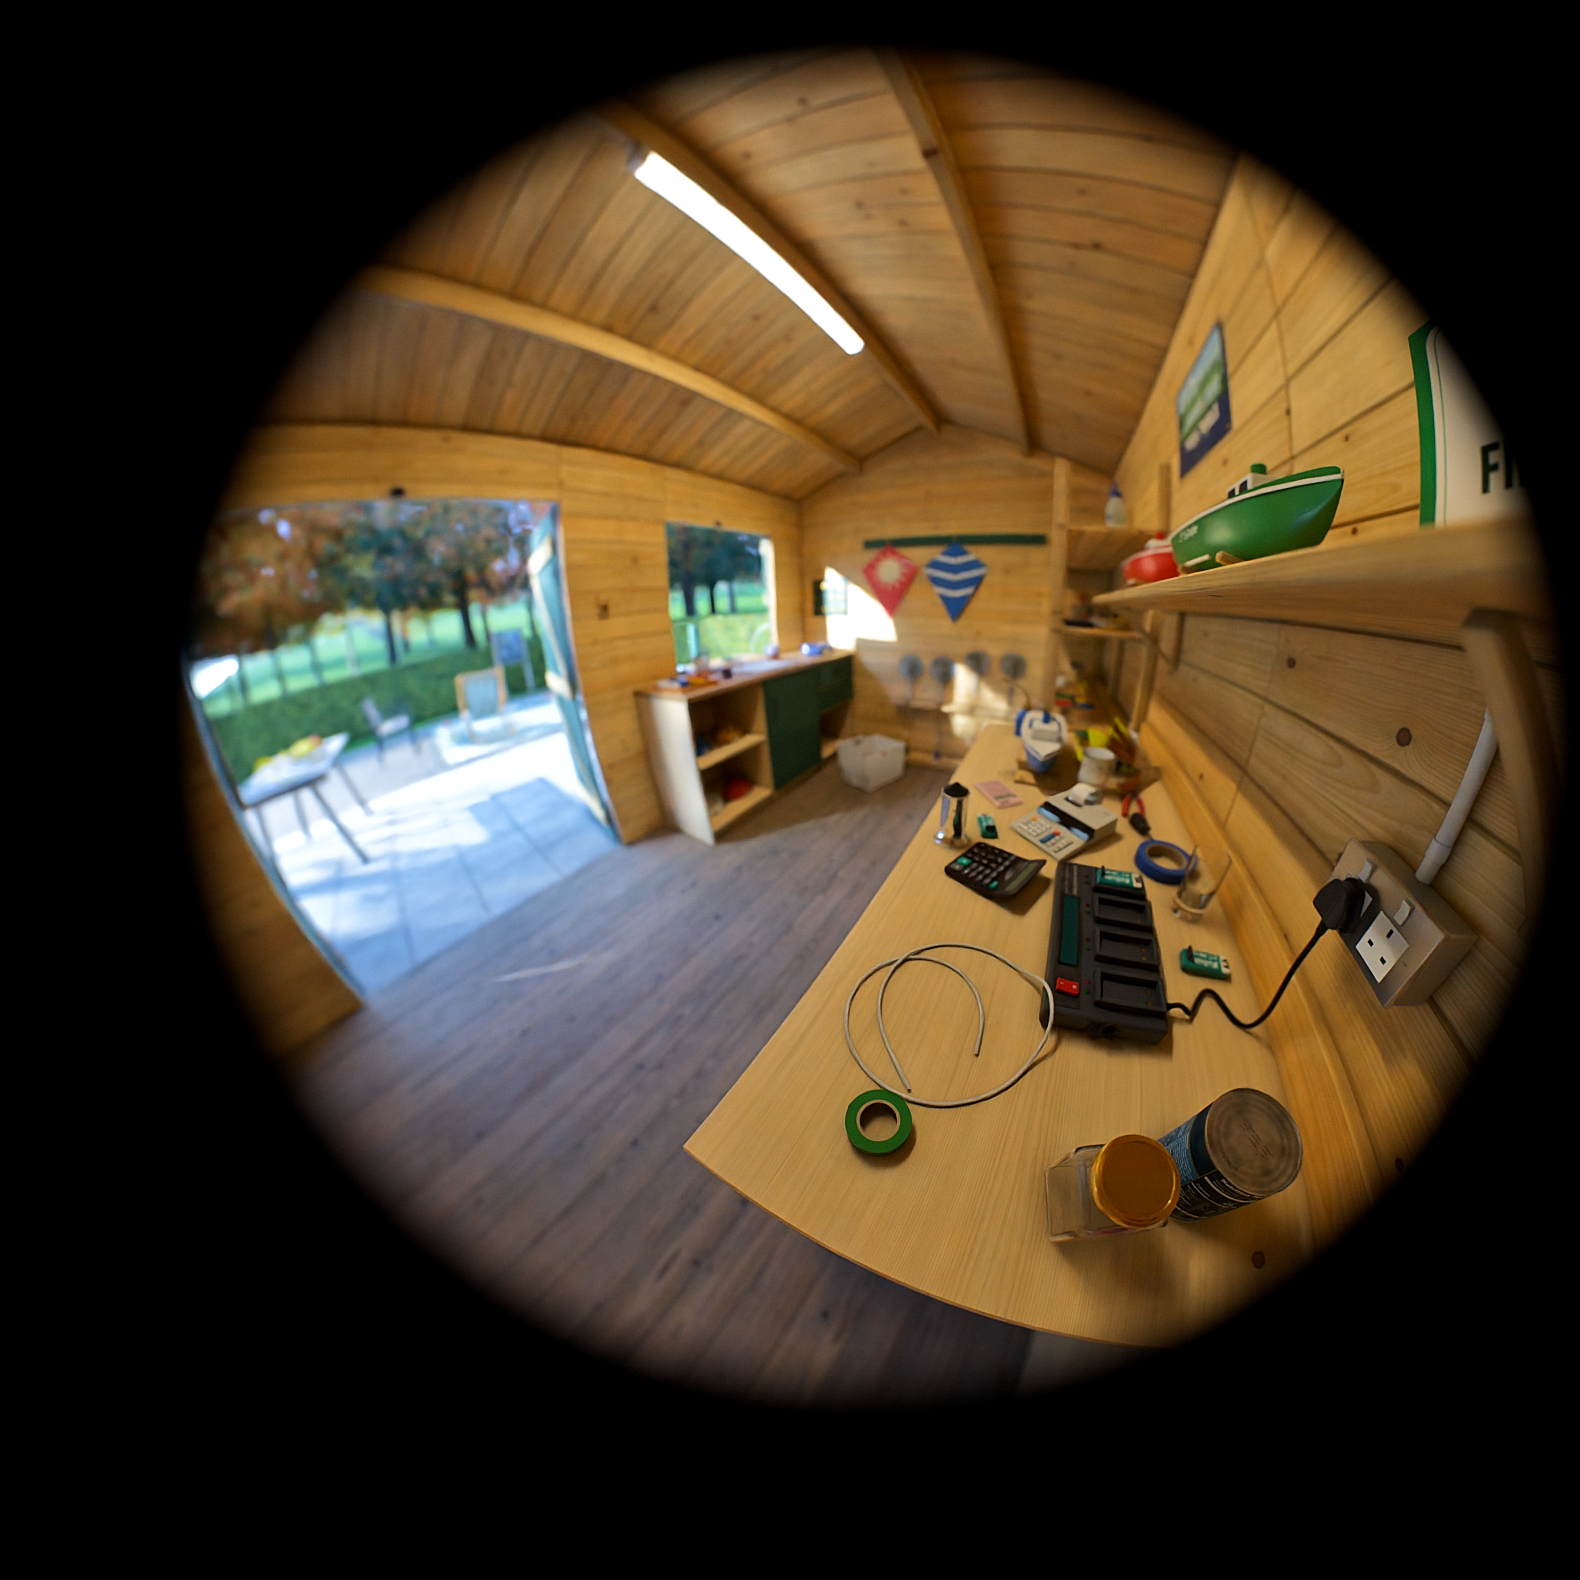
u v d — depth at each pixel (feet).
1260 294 0.810
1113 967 1.220
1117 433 4.655
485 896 4.633
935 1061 1.039
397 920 3.531
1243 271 0.836
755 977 4.138
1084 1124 0.753
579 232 1.438
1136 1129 0.693
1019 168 1.062
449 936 3.654
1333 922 0.626
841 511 9.349
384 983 2.501
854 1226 0.545
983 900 1.815
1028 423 5.875
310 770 3.476
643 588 6.198
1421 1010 0.315
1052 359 3.543
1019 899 1.801
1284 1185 0.264
